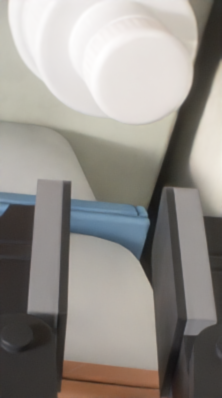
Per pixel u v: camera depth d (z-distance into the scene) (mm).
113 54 193
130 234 249
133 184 333
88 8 212
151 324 211
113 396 175
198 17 299
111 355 193
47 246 151
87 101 227
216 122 317
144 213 252
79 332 197
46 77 221
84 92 225
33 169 271
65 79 222
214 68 324
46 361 132
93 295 213
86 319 203
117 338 200
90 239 239
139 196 336
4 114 305
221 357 135
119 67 195
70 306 205
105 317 206
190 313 143
